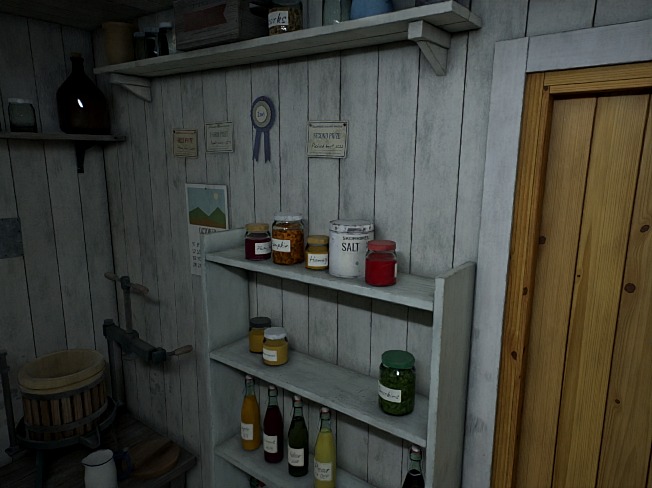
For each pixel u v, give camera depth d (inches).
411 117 47.64
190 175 71.05
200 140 68.32
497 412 47.08
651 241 38.78
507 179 42.34
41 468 71.55
